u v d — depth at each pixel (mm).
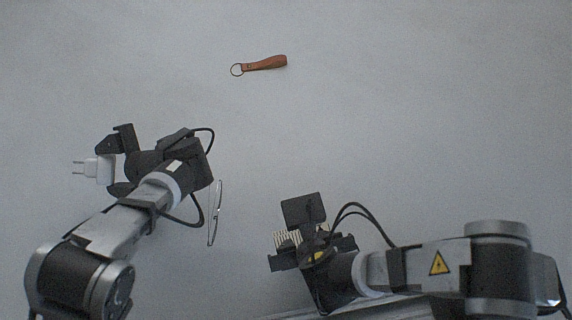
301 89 1033
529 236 484
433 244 503
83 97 1040
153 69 1062
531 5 1101
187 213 935
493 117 996
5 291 887
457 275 466
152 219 564
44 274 468
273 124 1003
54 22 1118
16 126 1017
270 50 1073
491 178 946
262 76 1048
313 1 1121
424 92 1023
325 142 985
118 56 1078
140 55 1077
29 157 989
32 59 1081
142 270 896
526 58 1048
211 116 1014
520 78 1030
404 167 960
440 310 830
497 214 919
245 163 972
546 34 1070
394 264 535
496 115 998
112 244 493
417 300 863
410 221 918
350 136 988
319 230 915
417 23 1090
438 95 1019
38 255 473
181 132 714
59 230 929
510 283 442
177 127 1006
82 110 1028
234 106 1022
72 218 937
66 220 936
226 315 862
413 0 1115
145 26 1107
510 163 957
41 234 927
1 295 885
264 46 1077
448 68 1043
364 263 578
